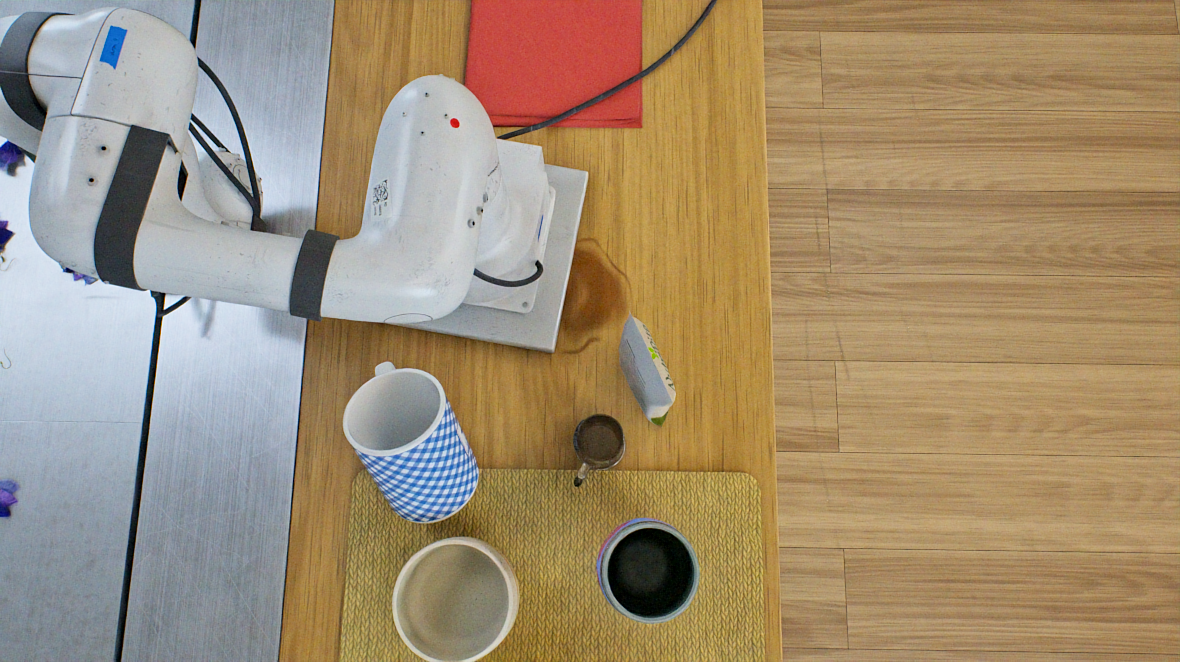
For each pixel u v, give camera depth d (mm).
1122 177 1882
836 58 1946
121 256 544
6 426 861
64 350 877
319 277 565
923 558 1716
